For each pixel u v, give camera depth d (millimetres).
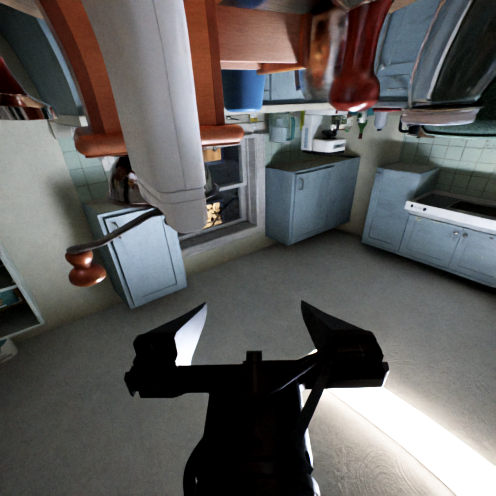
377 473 1163
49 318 1904
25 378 1602
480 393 1453
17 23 1094
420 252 2355
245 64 294
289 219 2500
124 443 1280
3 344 1612
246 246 2754
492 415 1370
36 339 1864
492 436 1302
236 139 239
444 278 2350
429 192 2334
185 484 141
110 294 2104
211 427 144
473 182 2152
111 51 108
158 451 1246
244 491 120
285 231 2600
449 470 1137
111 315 2060
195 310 257
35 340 1856
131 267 1750
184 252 2326
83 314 2042
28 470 1245
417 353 1680
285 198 2438
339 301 2126
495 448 1270
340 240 3019
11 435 1359
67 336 1883
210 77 217
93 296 2031
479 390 1466
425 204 2153
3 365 1691
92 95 192
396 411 1310
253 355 186
